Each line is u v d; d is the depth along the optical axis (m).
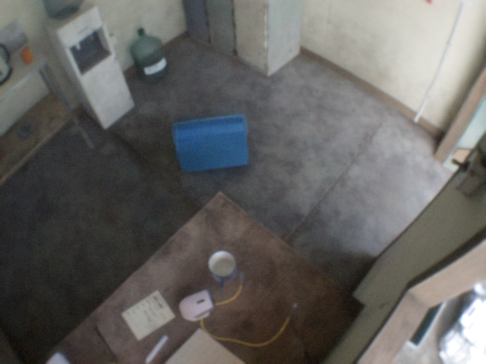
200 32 2.686
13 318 1.612
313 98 2.397
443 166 2.019
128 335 0.914
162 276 1.017
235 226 1.095
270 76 2.546
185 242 1.075
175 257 1.049
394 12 1.741
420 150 2.102
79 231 1.937
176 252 1.058
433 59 1.757
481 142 0.736
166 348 0.891
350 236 1.821
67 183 2.136
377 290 1.010
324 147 2.157
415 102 2.132
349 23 2.096
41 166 2.236
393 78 2.150
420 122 2.202
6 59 1.638
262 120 2.306
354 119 2.273
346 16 2.067
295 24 2.356
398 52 1.953
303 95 2.418
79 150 2.283
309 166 2.086
